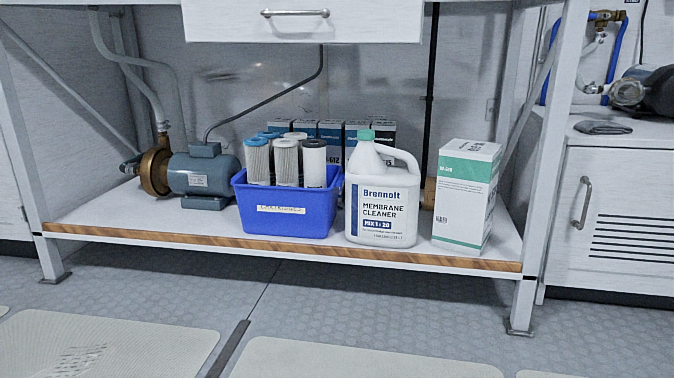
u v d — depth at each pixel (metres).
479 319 1.084
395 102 1.465
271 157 1.191
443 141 1.482
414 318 1.087
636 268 1.039
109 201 1.396
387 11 0.825
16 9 1.168
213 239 1.100
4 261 1.363
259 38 0.886
